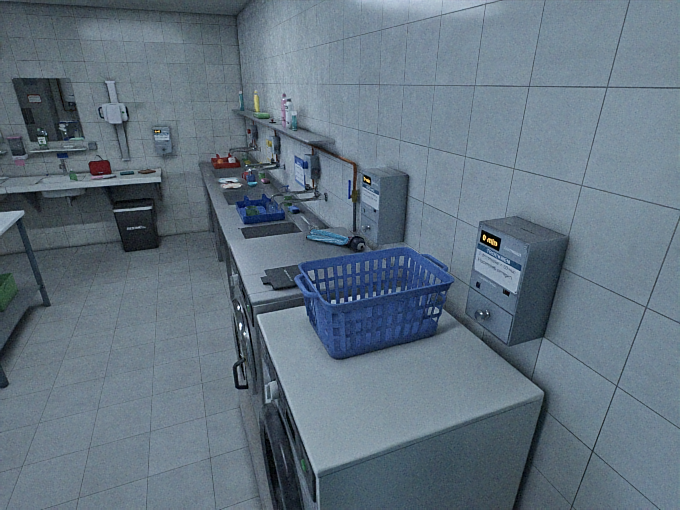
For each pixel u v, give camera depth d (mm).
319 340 1206
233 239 2473
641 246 770
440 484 988
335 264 1295
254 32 3675
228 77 4620
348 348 1165
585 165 853
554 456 1051
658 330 763
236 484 1924
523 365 1108
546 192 955
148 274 4023
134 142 4516
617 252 815
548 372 1029
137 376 2627
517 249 908
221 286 3793
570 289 932
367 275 1616
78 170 4418
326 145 2326
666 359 757
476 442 976
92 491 1888
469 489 1051
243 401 2156
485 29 1059
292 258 1769
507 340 981
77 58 4044
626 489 873
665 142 706
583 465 970
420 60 1349
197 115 4651
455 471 991
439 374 1067
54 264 4234
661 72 697
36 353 2845
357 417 929
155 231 4595
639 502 850
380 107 1656
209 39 4407
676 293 725
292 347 1174
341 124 2070
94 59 4098
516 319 954
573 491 1010
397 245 1693
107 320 3243
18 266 4184
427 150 1387
